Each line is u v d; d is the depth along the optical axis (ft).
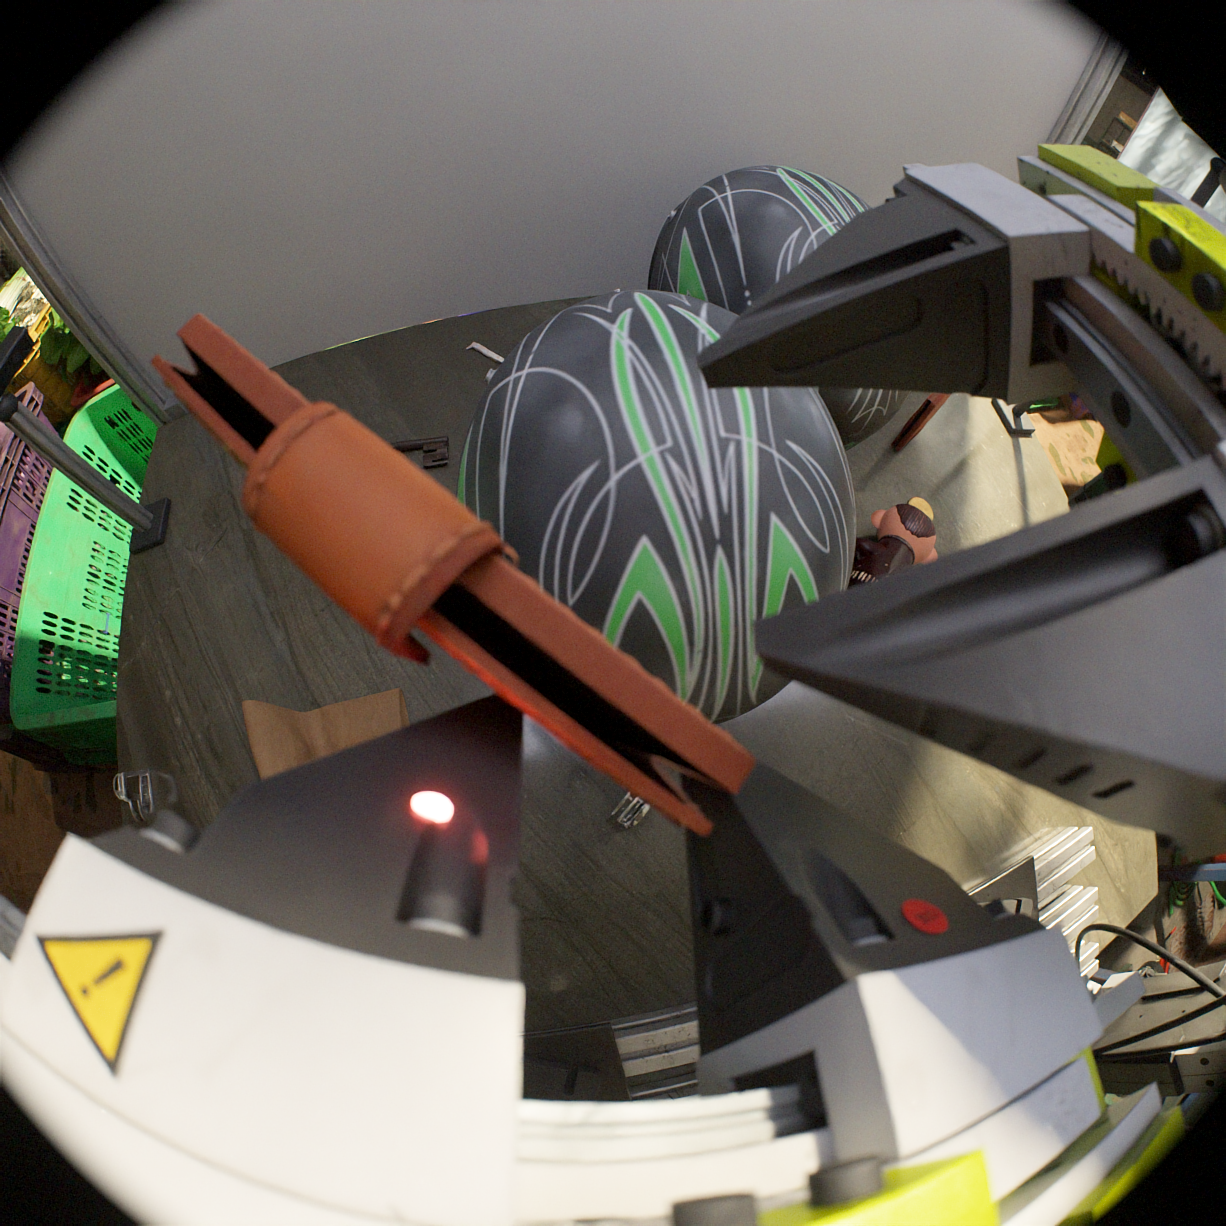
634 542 0.707
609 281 1.841
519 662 0.394
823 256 0.253
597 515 0.708
